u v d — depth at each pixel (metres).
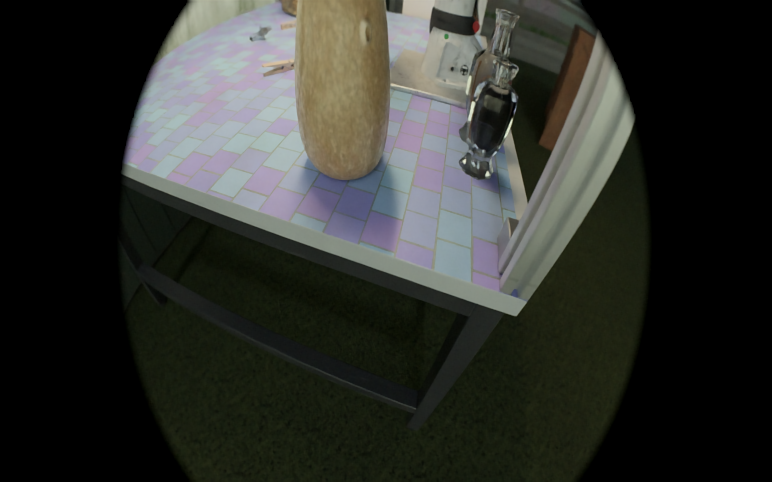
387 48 0.307
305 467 0.742
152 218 1.039
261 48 0.774
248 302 1.053
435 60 0.638
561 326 1.121
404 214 0.362
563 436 0.838
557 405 0.908
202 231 1.251
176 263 1.119
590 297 1.235
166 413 0.747
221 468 0.696
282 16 1.098
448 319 1.101
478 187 0.418
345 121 0.310
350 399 0.880
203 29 1.064
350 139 0.325
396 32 1.022
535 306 1.177
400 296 1.145
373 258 0.328
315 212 0.347
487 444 0.824
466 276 0.307
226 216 0.389
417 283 0.349
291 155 0.421
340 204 0.361
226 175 0.377
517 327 1.104
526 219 0.259
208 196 0.355
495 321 0.350
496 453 0.807
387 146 0.465
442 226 0.355
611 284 1.302
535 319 1.135
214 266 1.136
